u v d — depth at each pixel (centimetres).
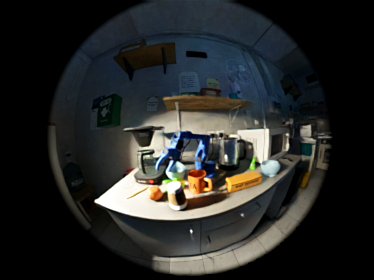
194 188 27.0
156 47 40.1
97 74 52.1
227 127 71.9
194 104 55.2
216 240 20.1
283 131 36.5
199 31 61.2
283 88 87.0
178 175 37.5
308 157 45.5
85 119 52.8
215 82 70.0
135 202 19.1
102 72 53.5
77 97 45.7
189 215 16.4
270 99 73.0
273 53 60.6
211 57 69.8
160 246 16.7
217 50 70.8
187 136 31.0
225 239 20.9
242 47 72.9
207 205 20.1
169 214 16.6
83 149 52.5
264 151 36.8
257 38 47.9
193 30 59.6
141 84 62.6
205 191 28.2
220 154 51.3
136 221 15.8
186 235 18.0
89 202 35.7
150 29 47.5
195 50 67.6
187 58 66.9
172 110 66.0
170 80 65.7
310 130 53.7
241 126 73.7
